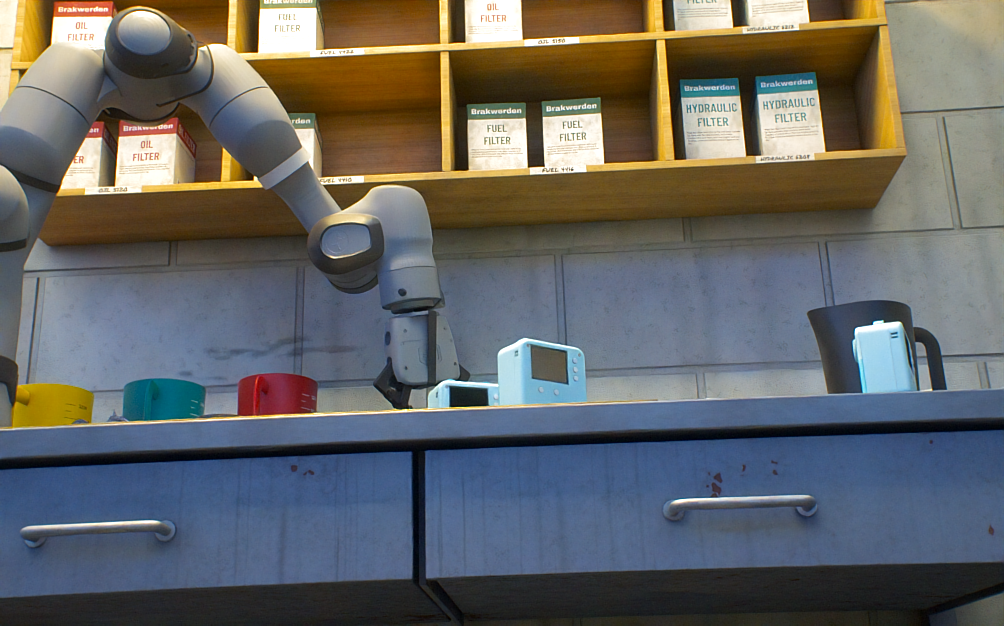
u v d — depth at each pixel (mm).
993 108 2160
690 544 1298
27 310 2118
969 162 2125
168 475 1351
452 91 2069
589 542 1303
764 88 2031
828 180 1991
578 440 1358
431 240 1769
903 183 2118
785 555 1289
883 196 2112
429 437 1336
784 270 2076
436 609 1638
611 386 2022
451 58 2042
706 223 2111
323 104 2176
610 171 1932
